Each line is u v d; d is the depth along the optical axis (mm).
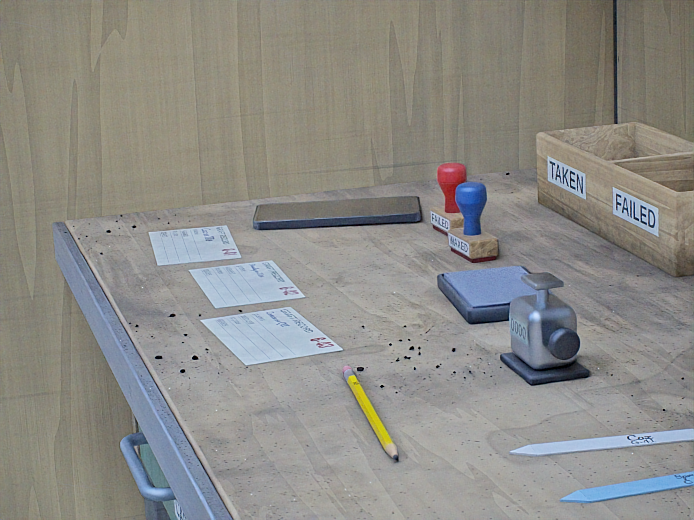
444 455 1074
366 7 1821
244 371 1250
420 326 1333
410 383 1207
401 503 1005
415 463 1064
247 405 1180
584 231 1588
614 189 1523
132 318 1391
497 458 1065
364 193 1781
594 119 1924
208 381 1232
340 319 1361
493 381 1202
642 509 980
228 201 1829
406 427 1124
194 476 1064
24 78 1740
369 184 1869
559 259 1499
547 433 1102
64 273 1668
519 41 1877
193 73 1787
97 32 1749
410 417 1141
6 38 1726
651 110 1843
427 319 1350
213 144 1810
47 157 1765
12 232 1774
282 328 1343
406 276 1471
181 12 1768
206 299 1434
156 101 1783
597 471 1037
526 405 1153
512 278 1400
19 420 1823
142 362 1285
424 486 1028
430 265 1501
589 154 1576
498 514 984
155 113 1785
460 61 1864
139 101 1778
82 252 1609
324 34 1815
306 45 1813
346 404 1172
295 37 1807
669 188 1571
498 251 1535
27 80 1741
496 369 1227
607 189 1539
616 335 1288
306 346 1296
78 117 1764
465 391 1185
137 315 1399
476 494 1013
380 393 1190
